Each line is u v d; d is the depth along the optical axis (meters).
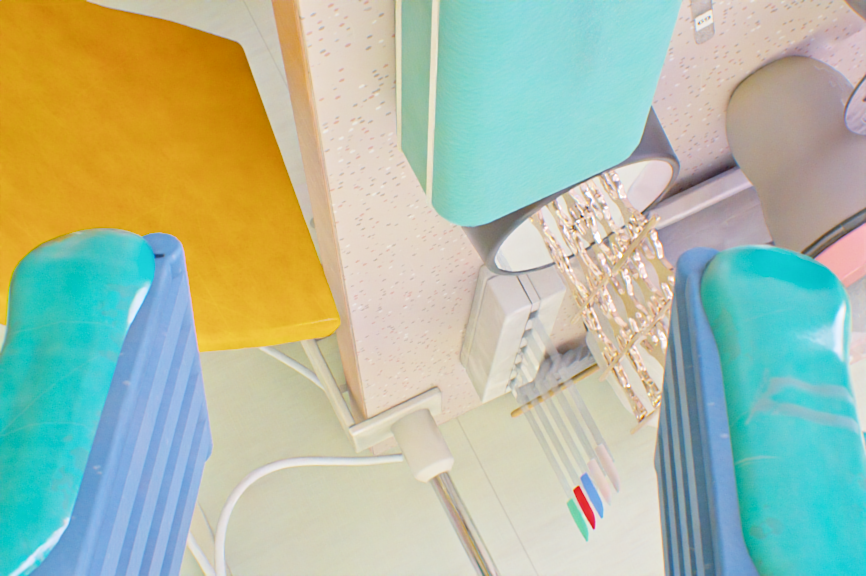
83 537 0.111
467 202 0.590
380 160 0.665
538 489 1.075
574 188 0.685
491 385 0.932
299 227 0.629
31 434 0.117
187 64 0.625
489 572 0.976
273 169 0.632
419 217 0.740
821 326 0.124
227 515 0.933
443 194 0.592
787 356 0.121
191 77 0.624
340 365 1.104
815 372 0.121
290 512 1.072
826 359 0.122
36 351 0.124
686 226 0.887
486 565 0.978
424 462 0.993
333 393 0.997
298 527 1.068
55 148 0.542
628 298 0.707
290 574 1.058
